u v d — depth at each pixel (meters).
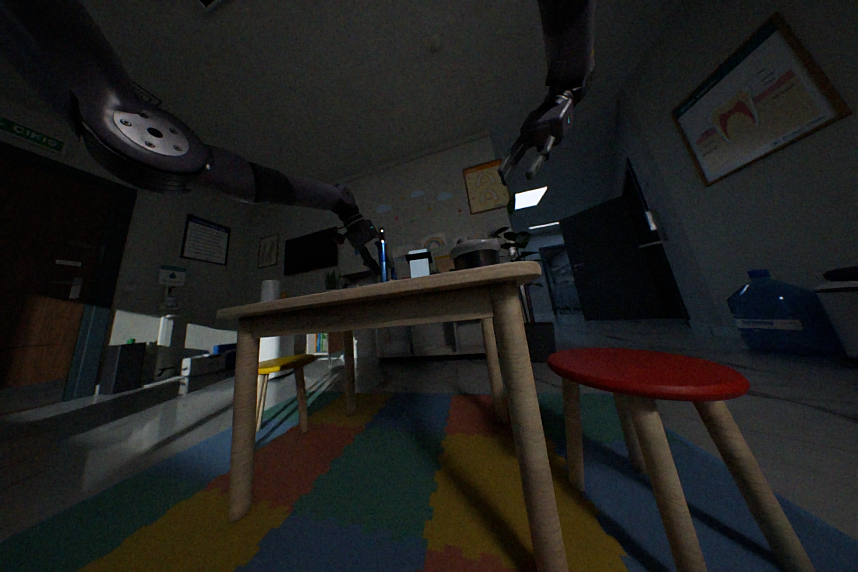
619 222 2.769
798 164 0.929
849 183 0.811
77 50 0.175
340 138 2.024
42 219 1.434
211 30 1.176
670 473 0.246
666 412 0.595
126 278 1.787
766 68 0.969
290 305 0.369
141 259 1.893
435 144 2.230
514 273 0.262
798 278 0.981
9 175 1.336
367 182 2.471
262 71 1.406
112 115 0.189
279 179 0.339
